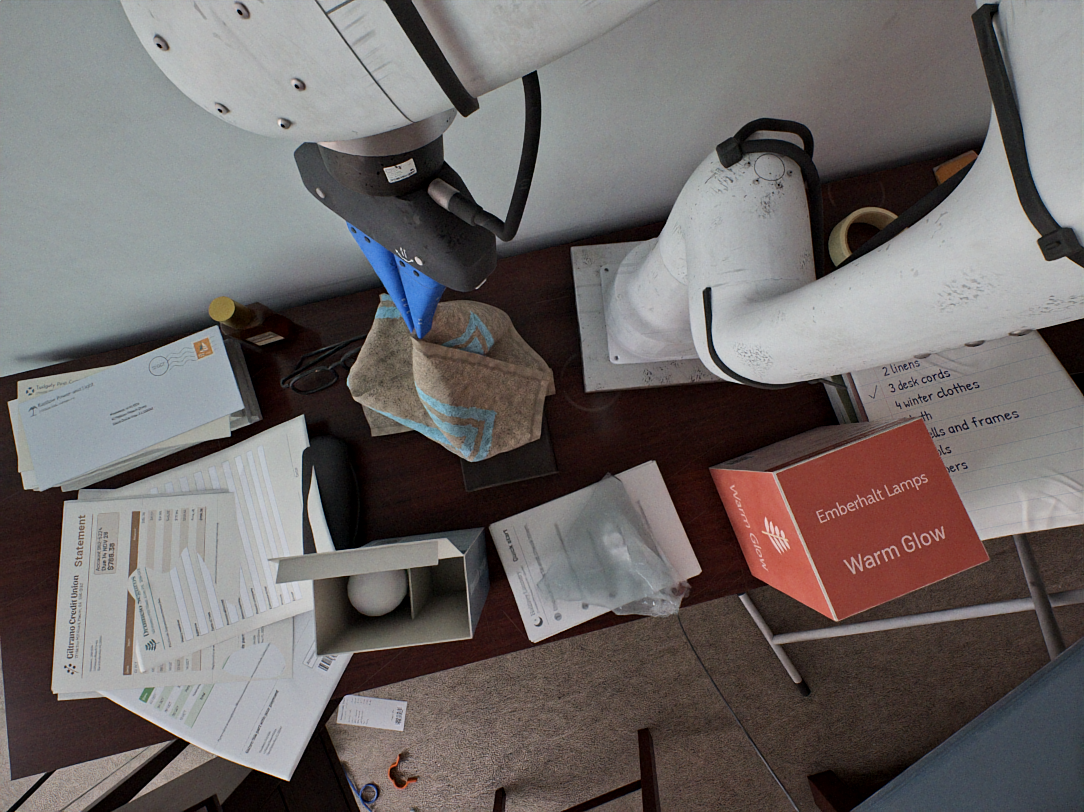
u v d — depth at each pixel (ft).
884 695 4.339
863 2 1.153
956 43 1.392
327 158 0.684
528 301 1.904
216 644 1.699
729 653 4.398
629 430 1.825
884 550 1.277
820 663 4.382
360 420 1.833
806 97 1.477
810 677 4.364
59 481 1.625
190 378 1.678
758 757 4.264
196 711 1.670
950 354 1.703
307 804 2.671
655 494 1.783
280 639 1.701
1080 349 1.868
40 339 1.793
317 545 1.641
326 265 1.779
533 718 4.319
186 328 2.011
